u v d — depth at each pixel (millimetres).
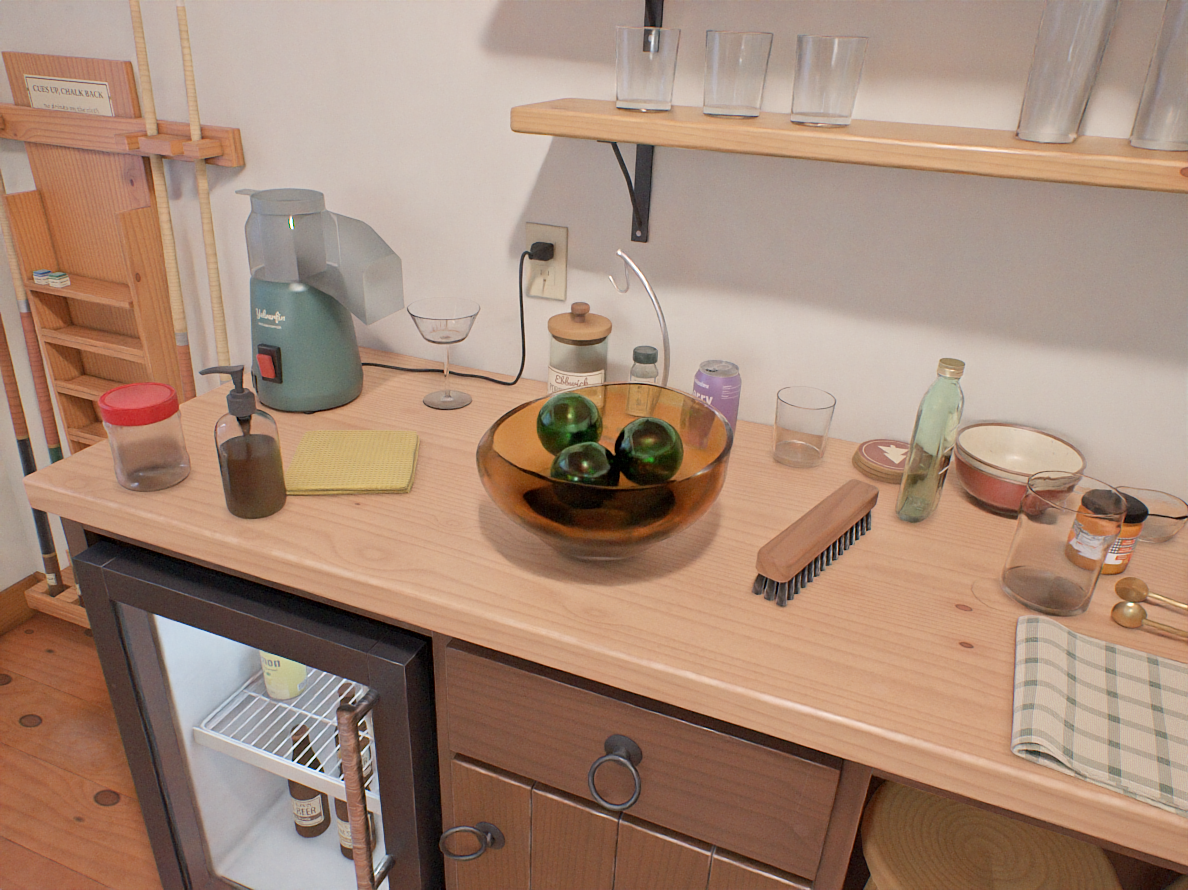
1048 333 1120
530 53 1224
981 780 735
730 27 1113
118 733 1929
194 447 1179
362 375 1342
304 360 1248
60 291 1649
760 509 1087
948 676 821
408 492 1089
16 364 1952
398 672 967
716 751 856
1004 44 1011
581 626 866
